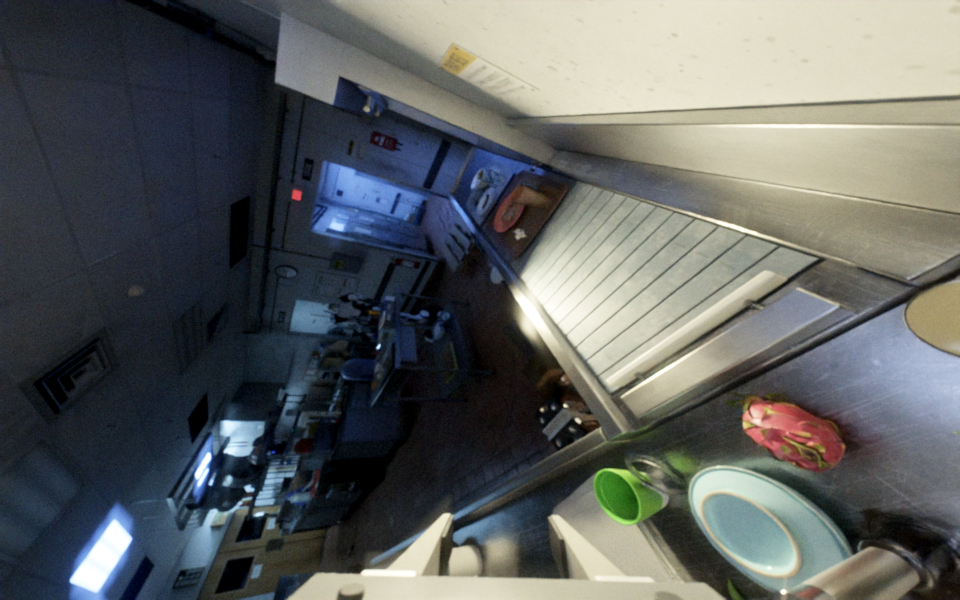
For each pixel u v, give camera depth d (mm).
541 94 494
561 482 626
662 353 470
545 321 768
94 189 1587
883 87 185
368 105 994
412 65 667
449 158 3878
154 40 1643
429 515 2921
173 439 3757
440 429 3289
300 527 5428
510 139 920
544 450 1857
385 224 6442
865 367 323
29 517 1898
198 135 2278
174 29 1747
